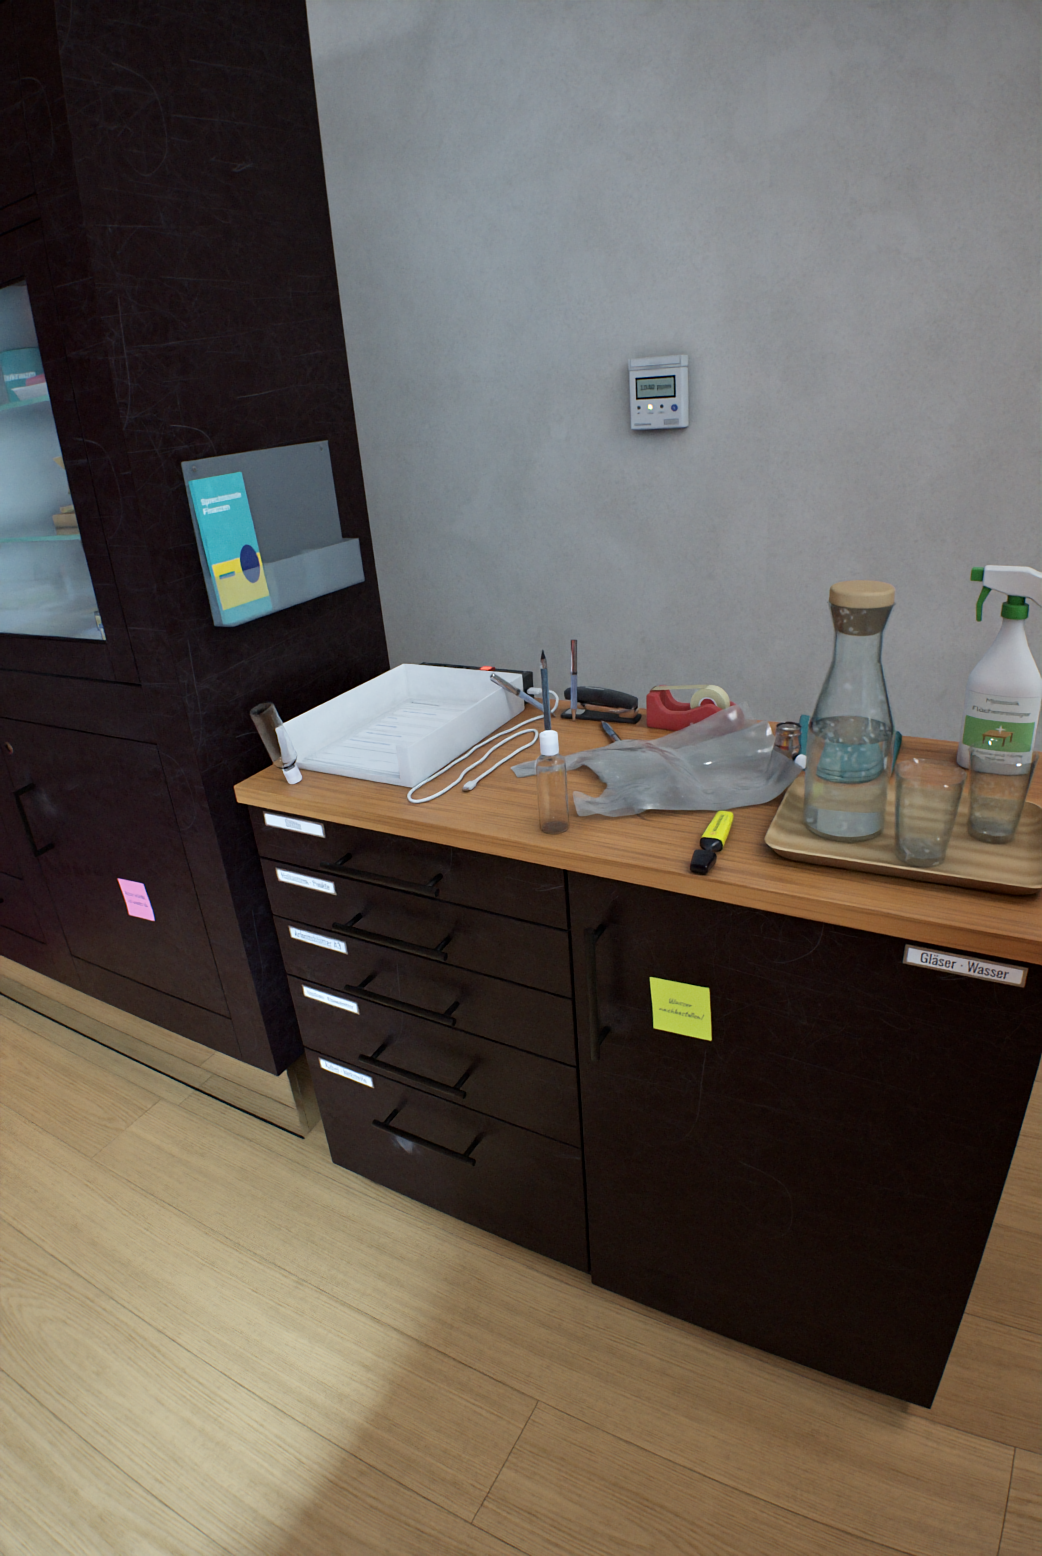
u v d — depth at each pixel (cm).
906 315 177.9
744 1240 117.6
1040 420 173.5
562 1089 123.0
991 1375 123.3
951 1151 95.4
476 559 255.3
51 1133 187.4
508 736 139.5
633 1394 128.2
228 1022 158.6
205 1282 151.5
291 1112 180.7
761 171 179.3
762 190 180.9
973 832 98.6
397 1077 141.6
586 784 120.3
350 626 158.4
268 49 119.6
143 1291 149.9
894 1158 99.7
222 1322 143.9
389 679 156.2
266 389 132.5
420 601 271.4
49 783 156.7
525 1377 132.2
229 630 133.4
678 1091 112.2
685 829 106.0
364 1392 131.4
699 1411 124.7
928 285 173.4
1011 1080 88.3
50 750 152.0
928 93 157.7
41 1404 129.7
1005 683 107.7
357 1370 135.0
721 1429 121.8
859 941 90.8
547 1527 111.1
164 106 106.8
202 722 131.2
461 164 209.8
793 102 170.3
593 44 183.3
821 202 176.4
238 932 144.8
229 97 115.6
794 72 167.6
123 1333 142.1
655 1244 127.2
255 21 116.3
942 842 97.2
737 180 182.4
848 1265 110.1
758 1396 125.8
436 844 115.6
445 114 206.1
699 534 220.3
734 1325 126.3
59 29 91.0
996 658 107.9
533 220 207.5
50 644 139.1
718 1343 134.6
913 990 89.9
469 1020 126.9
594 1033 109.3
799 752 114.2
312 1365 136.1
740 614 223.5
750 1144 109.8
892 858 95.0
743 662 228.2
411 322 234.7
